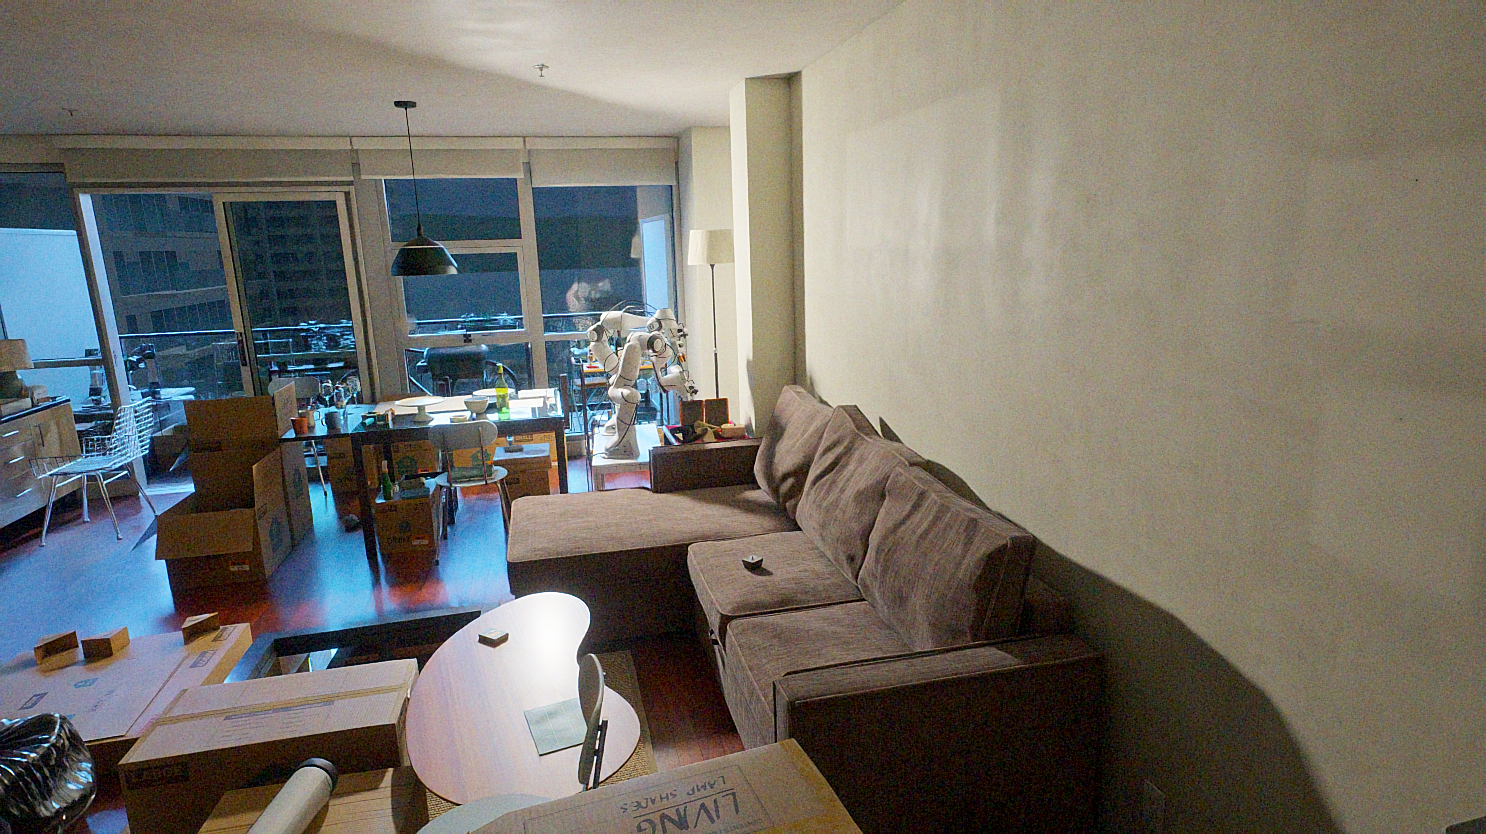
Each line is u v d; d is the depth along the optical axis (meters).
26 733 2.621
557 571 3.534
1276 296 1.618
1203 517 1.843
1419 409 1.376
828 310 4.134
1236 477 1.746
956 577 2.347
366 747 2.433
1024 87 2.370
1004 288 2.550
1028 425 2.481
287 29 3.200
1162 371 1.927
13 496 5.391
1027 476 2.509
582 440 7.129
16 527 5.702
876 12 3.195
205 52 3.537
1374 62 1.405
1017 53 2.391
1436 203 1.327
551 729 2.379
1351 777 1.552
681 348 4.879
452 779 2.180
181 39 3.319
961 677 2.065
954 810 2.143
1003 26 2.450
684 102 5.099
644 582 3.649
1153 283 1.933
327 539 5.239
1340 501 1.523
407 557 4.884
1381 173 1.406
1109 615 2.187
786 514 3.884
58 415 5.958
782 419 4.216
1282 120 1.578
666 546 3.630
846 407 3.635
